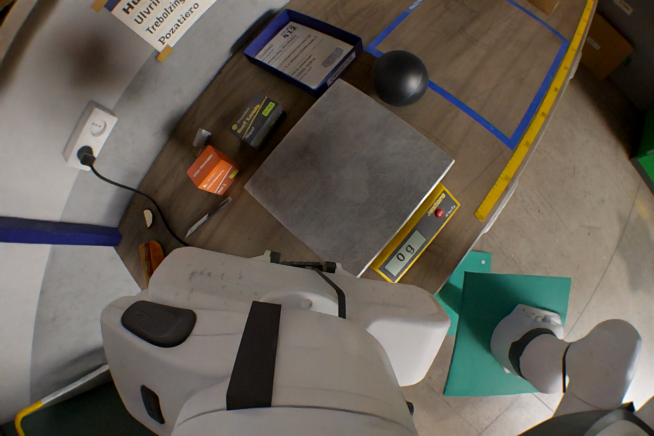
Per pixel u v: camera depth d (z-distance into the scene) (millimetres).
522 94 464
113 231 627
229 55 602
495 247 1268
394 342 141
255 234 562
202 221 584
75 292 620
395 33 530
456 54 499
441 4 510
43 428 557
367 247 472
